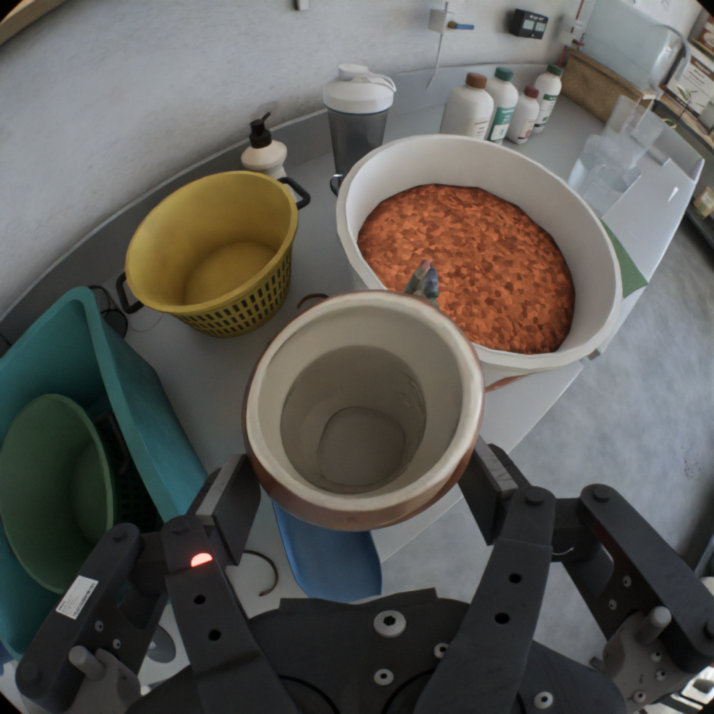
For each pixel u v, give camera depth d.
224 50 0.309
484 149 0.302
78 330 0.288
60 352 0.284
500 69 0.391
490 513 0.082
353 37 0.395
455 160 0.322
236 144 0.446
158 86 0.296
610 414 1.265
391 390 0.153
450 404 0.105
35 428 0.271
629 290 0.432
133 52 0.227
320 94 0.478
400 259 0.304
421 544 1.080
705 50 0.691
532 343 0.276
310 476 0.139
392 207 0.331
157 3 0.186
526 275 0.304
